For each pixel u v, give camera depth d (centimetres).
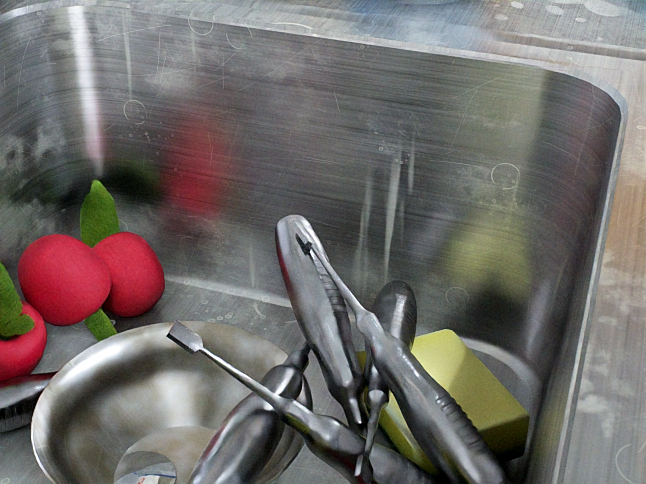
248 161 61.0
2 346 54.0
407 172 57.6
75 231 66.0
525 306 58.6
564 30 56.3
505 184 55.8
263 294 65.5
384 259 61.1
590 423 28.8
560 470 27.5
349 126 57.4
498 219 57.1
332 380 50.1
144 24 58.7
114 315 63.8
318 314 50.8
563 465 27.6
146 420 54.4
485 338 61.4
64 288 56.1
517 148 54.5
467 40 54.2
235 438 43.3
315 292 51.2
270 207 62.1
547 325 57.1
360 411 49.7
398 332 53.1
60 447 49.4
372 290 62.6
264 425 44.6
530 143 54.0
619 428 28.7
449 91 54.2
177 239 66.0
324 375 50.6
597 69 51.0
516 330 59.7
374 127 56.9
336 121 57.5
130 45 59.7
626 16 58.3
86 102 62.2
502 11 58.8
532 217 56.0
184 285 66.7
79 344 61.3
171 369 55.2
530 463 50.0
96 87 61.8
